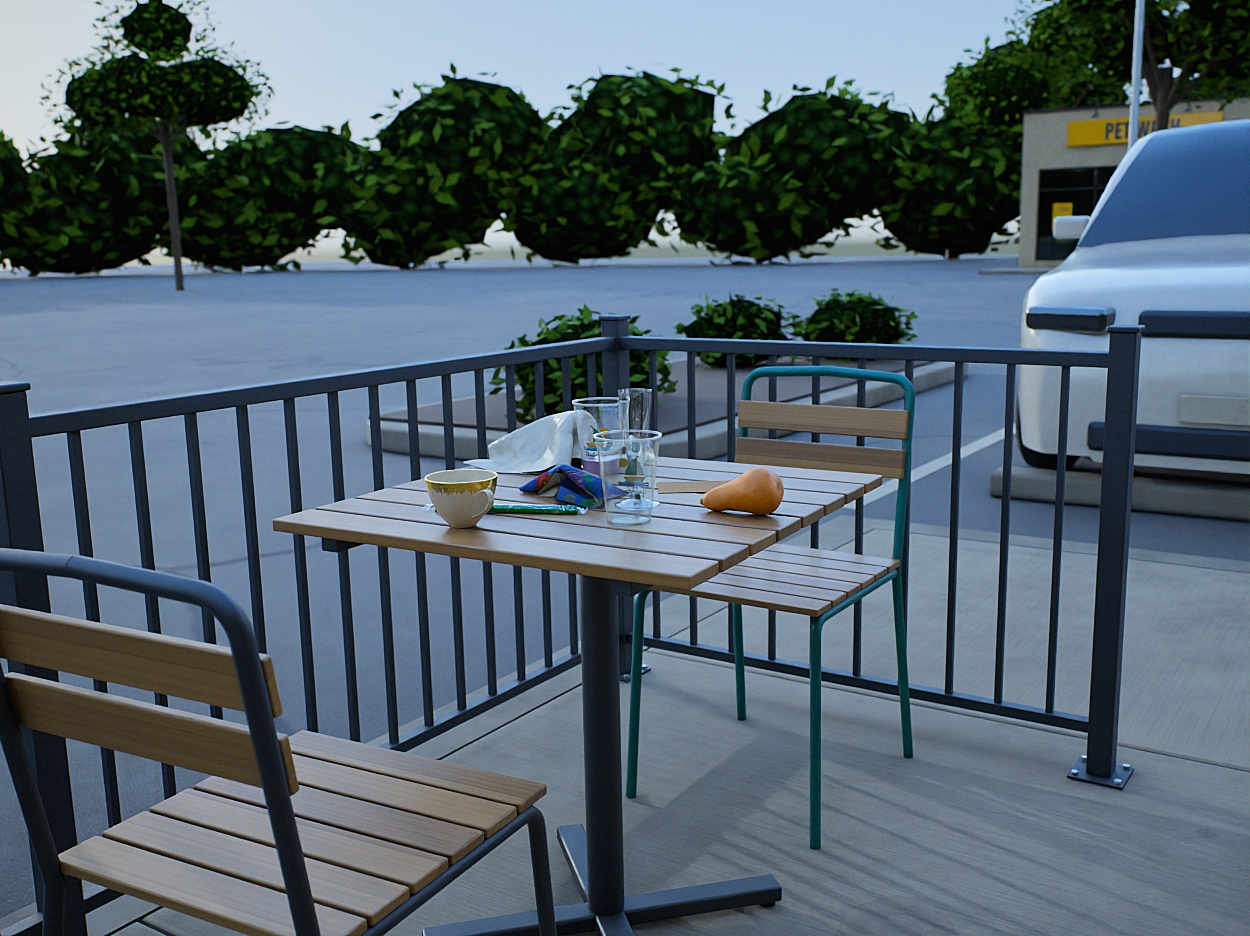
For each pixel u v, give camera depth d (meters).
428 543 1.614
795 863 2.210
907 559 2.701
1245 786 2.478
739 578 2.404
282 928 1.203
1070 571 4.065
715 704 2.970
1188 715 2.843
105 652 1.177
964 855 2.226
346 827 1.412
